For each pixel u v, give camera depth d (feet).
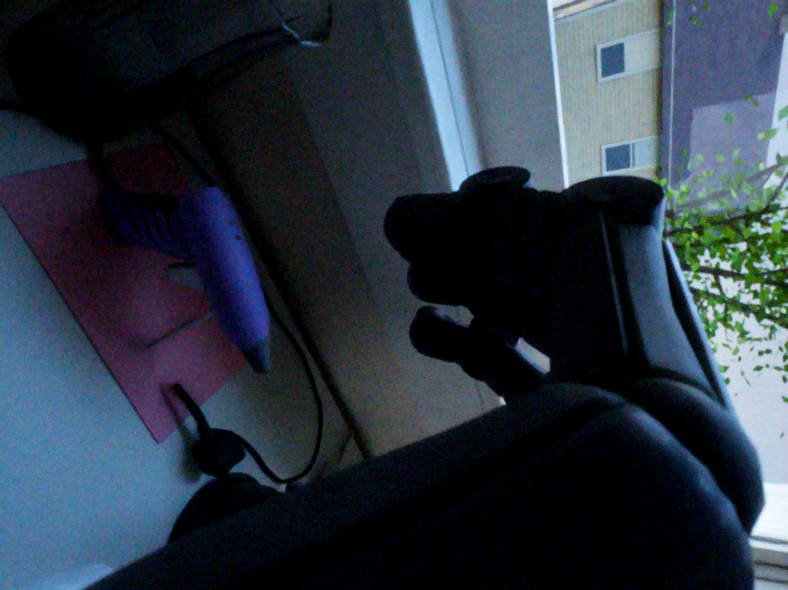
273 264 1.684
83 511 0.994
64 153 0.993
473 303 0.365
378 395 1.931
